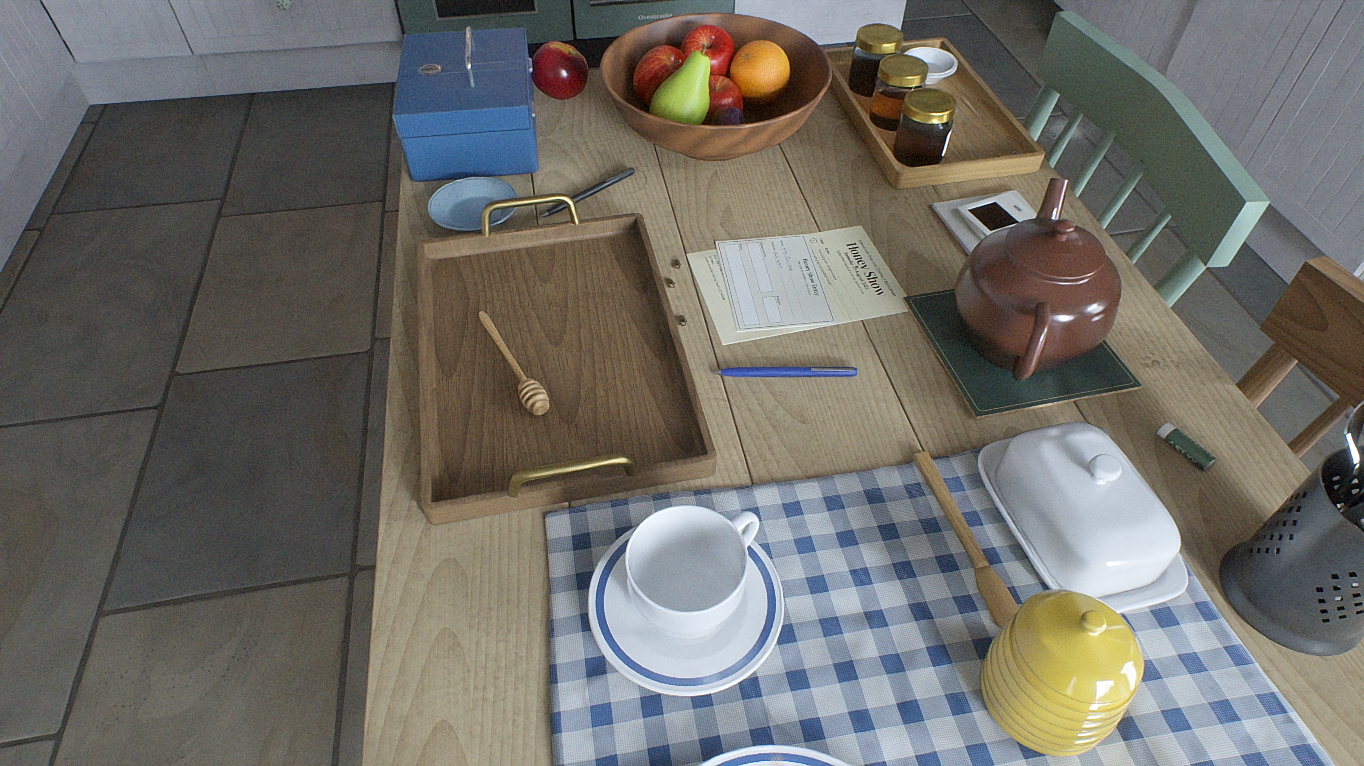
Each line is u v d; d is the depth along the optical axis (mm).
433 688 624
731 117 1023
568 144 1106
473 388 813
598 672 627
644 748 592
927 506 724
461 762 589
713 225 991
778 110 1107
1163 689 620
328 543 1585
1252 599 652
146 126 2539
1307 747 595
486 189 1021
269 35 2502
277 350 1920
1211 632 651
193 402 1818
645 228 946
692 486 743
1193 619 656
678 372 823
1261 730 603
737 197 1028
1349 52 1786
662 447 765
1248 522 719
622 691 618
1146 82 954
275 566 1553
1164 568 654
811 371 824
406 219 999
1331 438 1749
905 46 1235
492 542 706
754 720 605
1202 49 2159
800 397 812
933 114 997
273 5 2446
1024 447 697
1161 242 2172
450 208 1005
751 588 659
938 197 1027
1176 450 770
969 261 805
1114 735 598
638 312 884
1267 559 633
